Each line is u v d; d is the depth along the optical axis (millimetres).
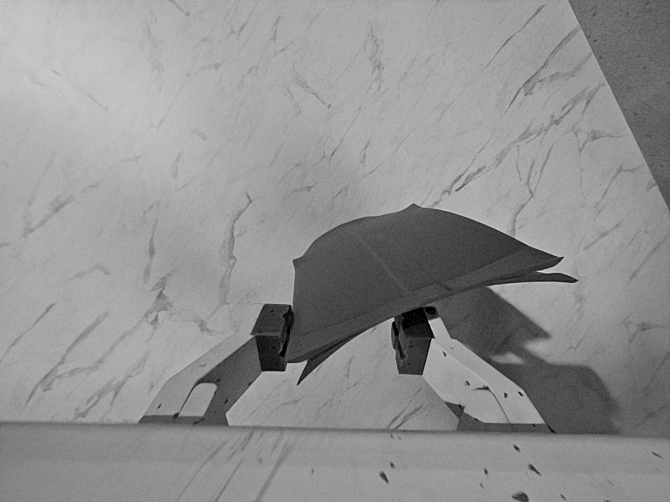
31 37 319
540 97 359
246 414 365
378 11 340
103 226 338
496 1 347
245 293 354
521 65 355
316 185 350
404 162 355
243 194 345
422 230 118
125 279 344
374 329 367
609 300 385
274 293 356
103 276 342
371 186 354
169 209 341
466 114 355
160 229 342
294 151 345
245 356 77
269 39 334
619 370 393
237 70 335
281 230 351
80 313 343
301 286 116
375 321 70
